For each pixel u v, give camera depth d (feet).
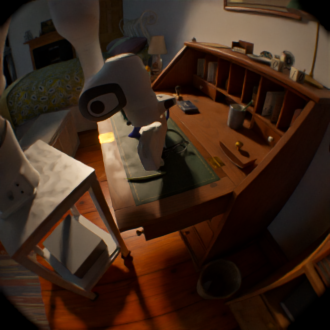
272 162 1.405
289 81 1.342
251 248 3.436
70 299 2.570
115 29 11.188
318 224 1.940
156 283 3.013
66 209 1.592
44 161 1.923
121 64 1.145
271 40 2.014
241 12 2.259
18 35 8.092
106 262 2.721
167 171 1.777
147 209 1.465
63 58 11.424
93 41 1.215
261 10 1.817
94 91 1.185
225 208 1.750
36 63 10.284
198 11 3.330
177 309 2.625
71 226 2.822
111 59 1.155
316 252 0.943
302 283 1.375
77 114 6.378
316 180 1.963
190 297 2.762
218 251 2.610
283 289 1.470
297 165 1.741
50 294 2.553
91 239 2.669
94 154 5.914
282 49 1.905
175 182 1.672
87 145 6.295
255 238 3.262
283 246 2.749
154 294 2.834
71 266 2.272
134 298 2.758
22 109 5.188
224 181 1.665
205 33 3.480
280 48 1.931
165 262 3.360
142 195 1.569
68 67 5.962
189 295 2.796
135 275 3.137
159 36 4.837
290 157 1.516
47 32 9.070
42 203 1.474
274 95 1.963
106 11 9.942
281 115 1.768
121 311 2.526
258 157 1.906
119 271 3.187
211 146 2.056
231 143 1.928
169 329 2.258
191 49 3.031
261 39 2.187
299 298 1.233
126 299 2.732
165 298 2.768
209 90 3.032
